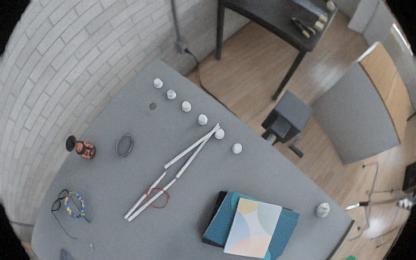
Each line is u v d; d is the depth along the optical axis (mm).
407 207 712
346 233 406
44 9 285
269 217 393
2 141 347
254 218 397
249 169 494
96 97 910
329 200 458
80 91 776
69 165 493
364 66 762
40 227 405
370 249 1016
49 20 357
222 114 539
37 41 366
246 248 376
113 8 607
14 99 381
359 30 1894
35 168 684
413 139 1393
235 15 1506
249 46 1716
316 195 466
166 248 430
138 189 478
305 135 1452
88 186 476
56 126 739
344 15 2077
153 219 455
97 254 408
